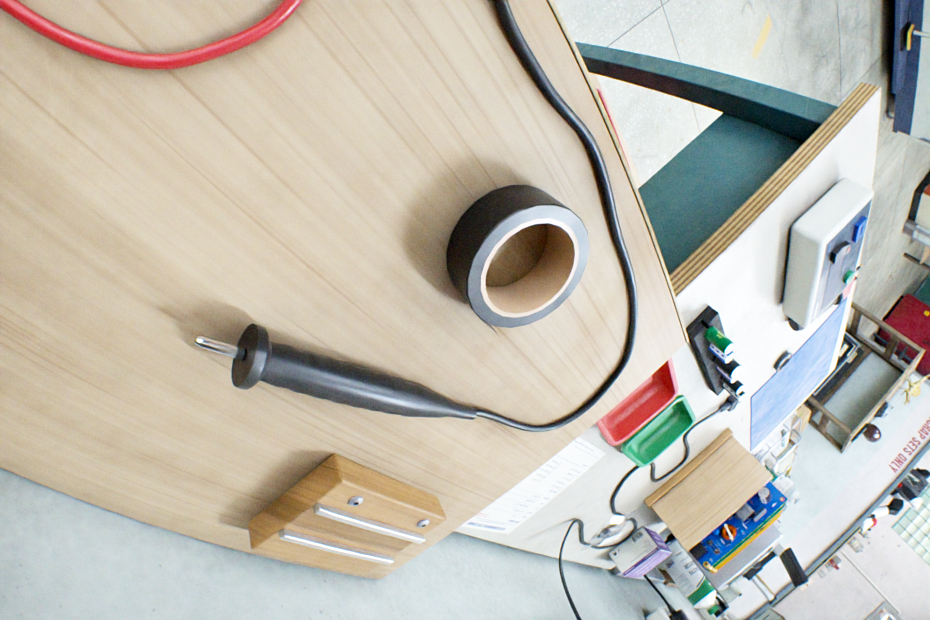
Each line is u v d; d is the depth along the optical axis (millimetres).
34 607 103
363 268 147
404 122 126
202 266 123
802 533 2229
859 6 1344
